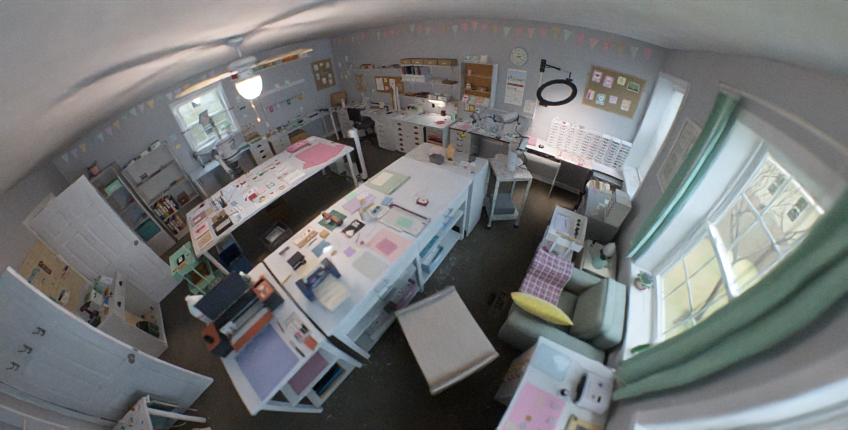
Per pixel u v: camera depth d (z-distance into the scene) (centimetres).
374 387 158.6
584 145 267.8
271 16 84.4
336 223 173.6
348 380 162.0
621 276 157.3
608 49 191.9
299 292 132.1
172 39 48.4
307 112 470.3
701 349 43.4
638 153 233.2
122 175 183.9
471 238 278.1
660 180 136.0
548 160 284.1
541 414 87.2
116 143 168.8
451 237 265.4
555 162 279.4
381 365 173.1
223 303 103.2
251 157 374.3
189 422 104.7
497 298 216.8
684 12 40.1
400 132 411.7
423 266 225.0
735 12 20.0
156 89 163.8
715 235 78.6
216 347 88.0
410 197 199.3
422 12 190.8
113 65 32.7
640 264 138.9
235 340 99.4
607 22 120.6
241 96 331.3
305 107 460.4
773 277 24.5
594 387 86.1
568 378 99.0
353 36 388.6
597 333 116.8
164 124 230.8
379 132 437.3
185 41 60.0
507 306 209.7
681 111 117.9
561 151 286.2
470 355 118.3
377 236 167.0
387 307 188.8
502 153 378.5
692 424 33.7
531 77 272.7
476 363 114.5
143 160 216.5
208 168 300.0
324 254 155.5
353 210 187.8
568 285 171.0
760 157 50.6
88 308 80.5
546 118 296.5
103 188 158.3
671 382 48.9
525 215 303.3
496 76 298.0
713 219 84.0
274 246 266.3
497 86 310.2
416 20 290.8
